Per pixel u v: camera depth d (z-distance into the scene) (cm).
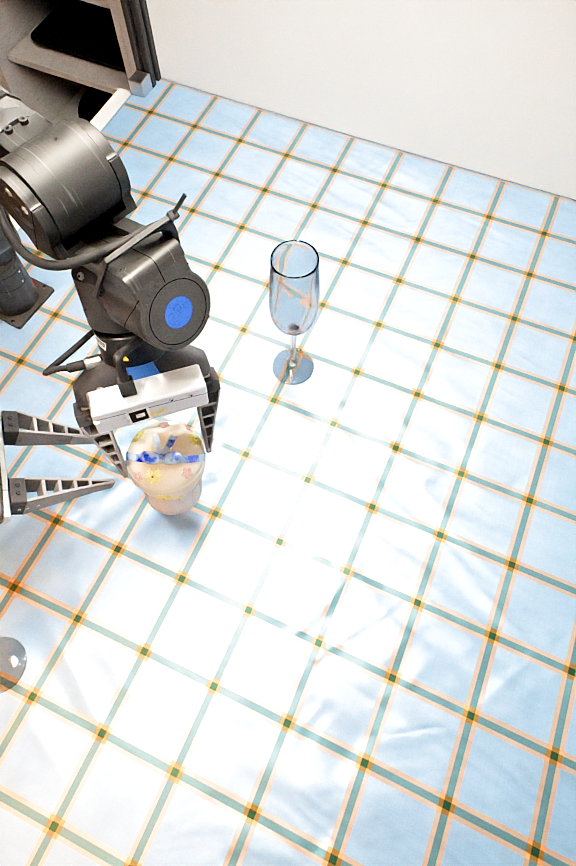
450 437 77.6
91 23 185.8
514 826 59.4
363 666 65.7
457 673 65.3
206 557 71.0
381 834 59.1
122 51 156.2
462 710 63.8
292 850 58.6
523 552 71.0
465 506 73.5
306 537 72.0
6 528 72.8
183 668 65.7
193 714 63.8
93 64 178.1
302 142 101.8
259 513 73.3
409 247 91.6
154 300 40.0
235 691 64.7
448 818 59.7
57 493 52.1
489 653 66.2
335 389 80.9
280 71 98.0
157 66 106.7
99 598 69.1
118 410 45.6
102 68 177.3
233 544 71.7
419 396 80.3
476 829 59.3
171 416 79.3
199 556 71.1
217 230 93.4
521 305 86.7
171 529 72.5
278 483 75.0
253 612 68.2
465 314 86.1
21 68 186.9
